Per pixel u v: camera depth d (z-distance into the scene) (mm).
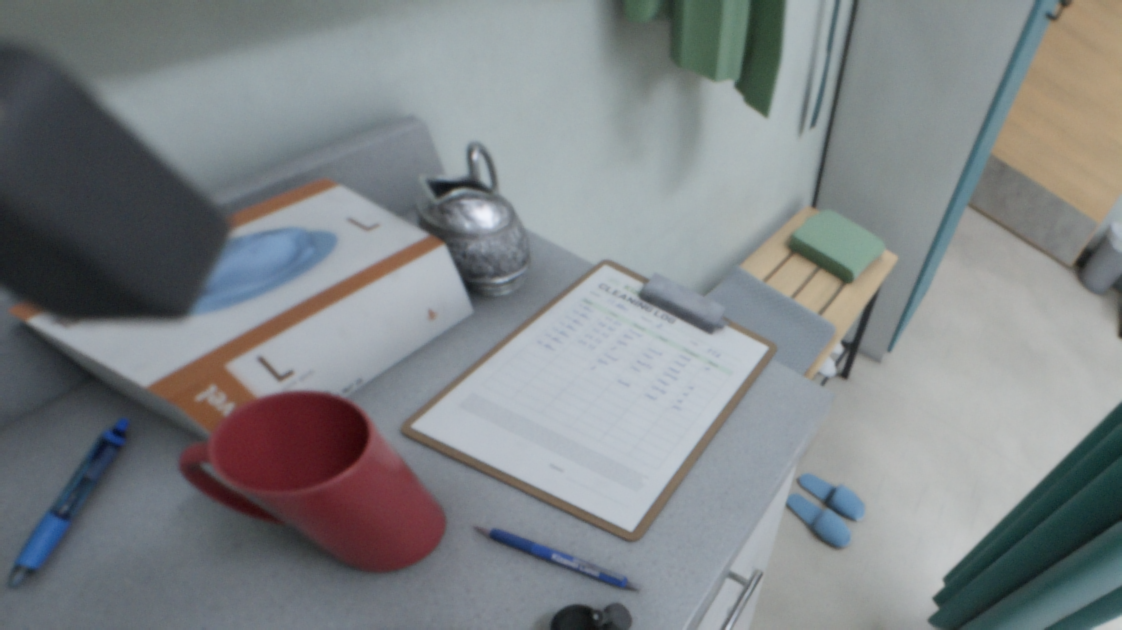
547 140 585
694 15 570
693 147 853
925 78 1172
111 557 281
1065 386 2291
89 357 267
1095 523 768
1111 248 2586
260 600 299
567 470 396
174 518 300
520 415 402
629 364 458
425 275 374
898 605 1504
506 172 558
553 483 388
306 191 354
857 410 1782
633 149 725
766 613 1360
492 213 394
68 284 58
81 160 53
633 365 459
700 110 818
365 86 396
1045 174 2509
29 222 50
